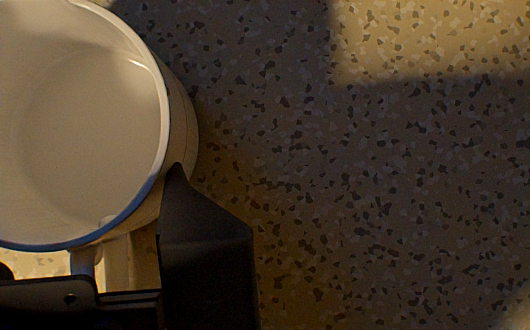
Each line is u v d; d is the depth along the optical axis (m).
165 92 0.264
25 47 0.315
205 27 0.354
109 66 0.351
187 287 0.216
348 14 0.353
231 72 0.353
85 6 0.265
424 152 0.350
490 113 0.349
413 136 0.350
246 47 0.354
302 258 0.350
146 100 0.350
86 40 0.332
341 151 0.351
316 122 0.352
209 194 0.352
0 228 0.279
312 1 0.353
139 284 0.352
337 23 0.353
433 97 0.350
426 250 0.348
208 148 0.353
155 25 0.355
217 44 0.354
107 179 0.349
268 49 0.353
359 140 0.351
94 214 0.349
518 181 0.348
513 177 0.348
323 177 0.351
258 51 0.353
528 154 0.348
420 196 0.349
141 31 0.355
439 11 0.351
